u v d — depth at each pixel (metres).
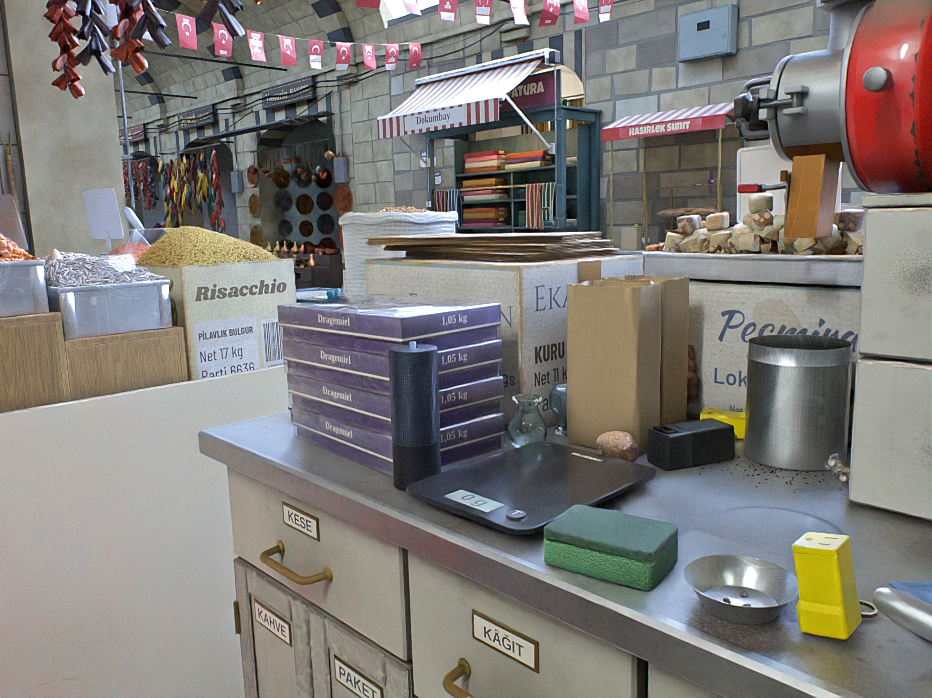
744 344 0.971
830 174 0.817
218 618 1.684
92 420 1.455
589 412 0.917
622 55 7.337
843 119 0.727
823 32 5.999
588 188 7.726
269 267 1.779
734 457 0.866
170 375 1.573
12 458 1.366
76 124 2.894
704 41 6.571
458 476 0.786
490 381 0.914
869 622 0.521
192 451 1.602
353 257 2.075
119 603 1.527
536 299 0.974
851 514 0.705
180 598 1.617
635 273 1.105
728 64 6.586
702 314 1.008
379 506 0.760
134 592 1.546
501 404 1.008
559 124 7.224
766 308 0.946
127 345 1.506
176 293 1.649
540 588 0.606
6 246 1.391
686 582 0.584
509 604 0.674
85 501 1.461
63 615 1.454
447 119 7.247
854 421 0.708
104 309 1.491
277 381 1.727
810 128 0.790
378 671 0.845
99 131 2.953
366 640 0.867
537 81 7.330
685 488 0.784
